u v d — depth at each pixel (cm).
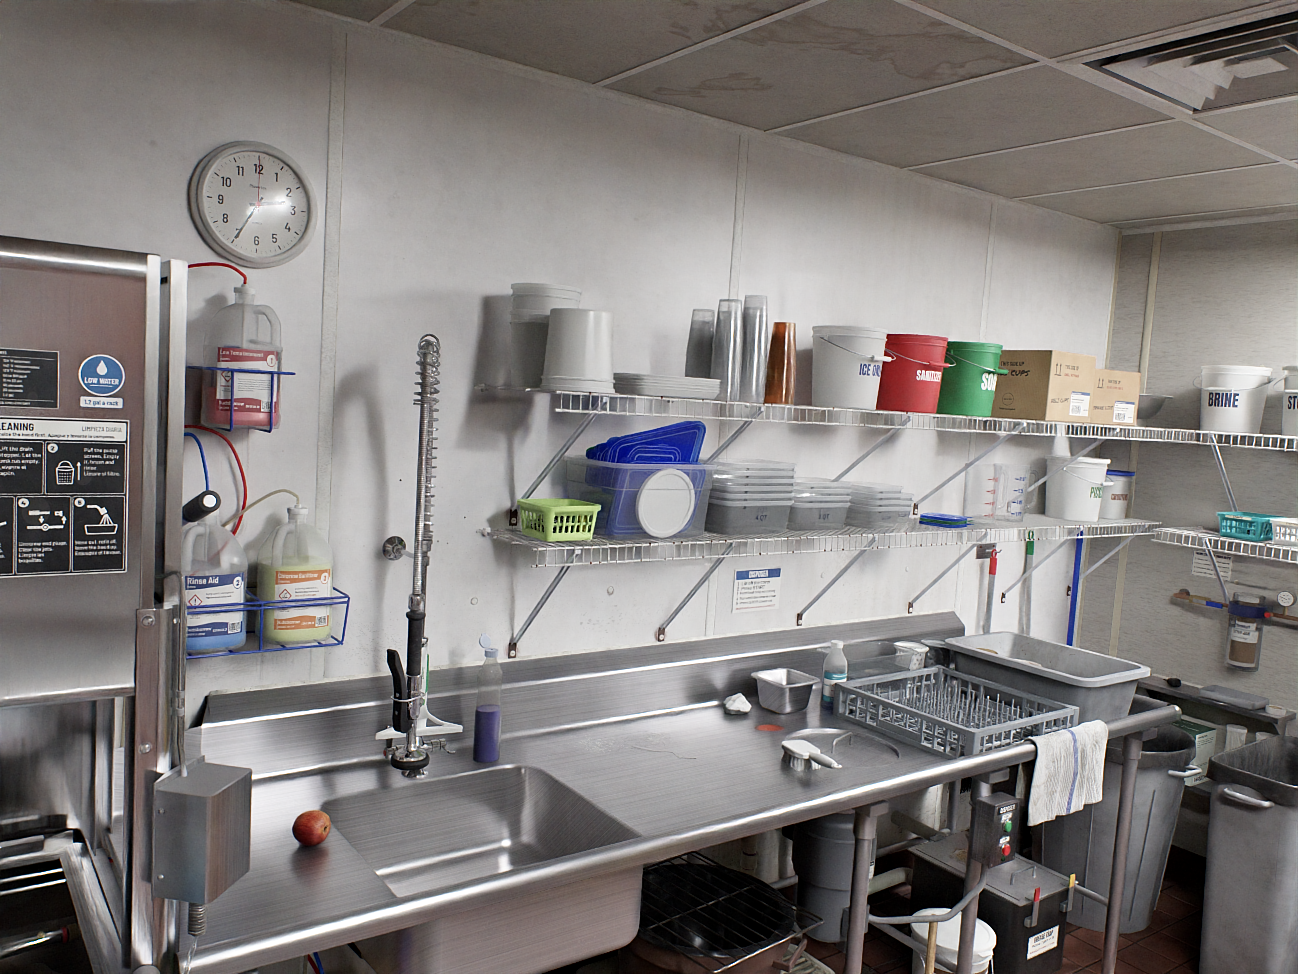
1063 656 342.9
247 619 233.4
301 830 198.9
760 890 271.8
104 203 207.5
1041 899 314.9
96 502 137.5
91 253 133.6
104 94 205.3
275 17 222.5
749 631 325.2
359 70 234.3
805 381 327.5
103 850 201.8
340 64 231.4
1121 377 374.8
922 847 346.2
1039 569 416.0
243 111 220.8
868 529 319.7
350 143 234.9
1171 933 363.8
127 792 145.9
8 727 191.1
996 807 268.4
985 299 375.8
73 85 202.1
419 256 247.6
